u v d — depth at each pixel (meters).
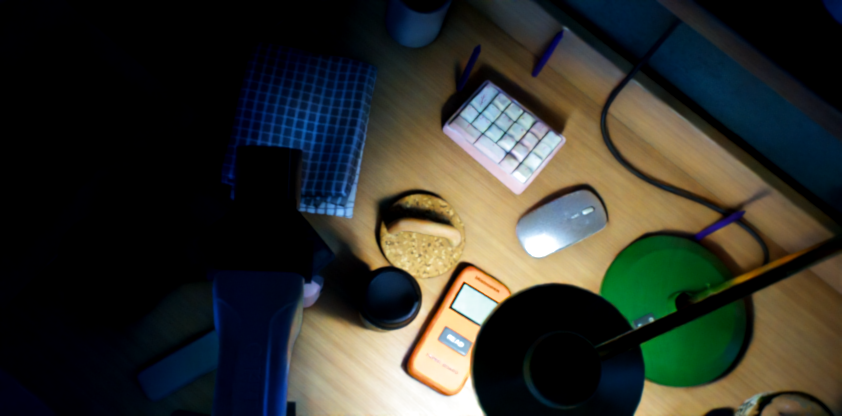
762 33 0.574
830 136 0.898
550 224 0.994
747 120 0.964
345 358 0.938
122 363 0.903
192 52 1.015
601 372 0.602
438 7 1.008
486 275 0.965
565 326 0.655
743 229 1.053
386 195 0.999
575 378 0.599
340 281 0.962
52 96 0.969
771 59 0.569
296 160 0.726
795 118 0.911
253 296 0.604
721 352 0.973
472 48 1.070
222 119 0.996
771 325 1.022
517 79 1.067
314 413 0.917
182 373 0.898
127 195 0.955
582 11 1.006
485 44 1.075
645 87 0.987
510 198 1.020
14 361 0.888
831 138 0.899
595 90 1.052
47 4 1.002
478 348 0.704
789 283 1.041
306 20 1.048
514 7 1.029
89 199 0.944
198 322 0.926
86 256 0.923
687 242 1.014
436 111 1.038
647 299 0.975
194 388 0.906
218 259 0.623
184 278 0.938
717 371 0.973
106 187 0.951
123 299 0.841
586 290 0.707
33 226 0.925
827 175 0.948
